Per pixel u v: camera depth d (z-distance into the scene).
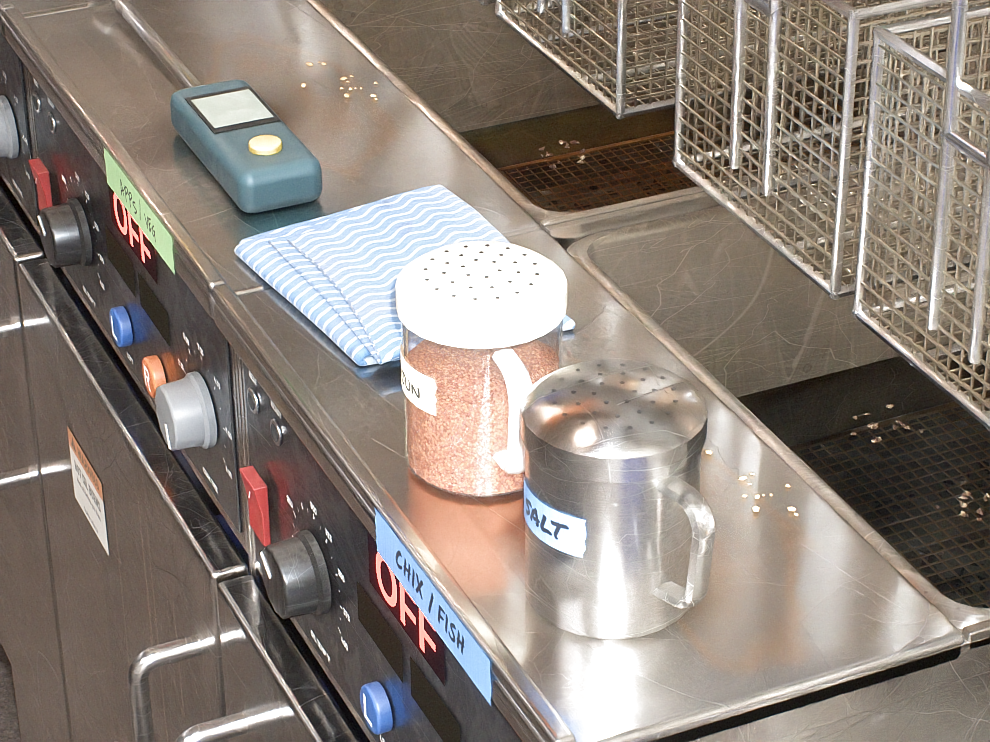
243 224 1.311
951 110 1.030
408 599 1.086
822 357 1.409
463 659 1.005
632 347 1.198
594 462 0.951
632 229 1.314
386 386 1.168
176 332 1.364
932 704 1.010
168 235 1.289
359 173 1.362
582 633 0.996
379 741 1.178
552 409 0.970
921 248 1.084
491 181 1.353
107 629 1.618
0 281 1.695
